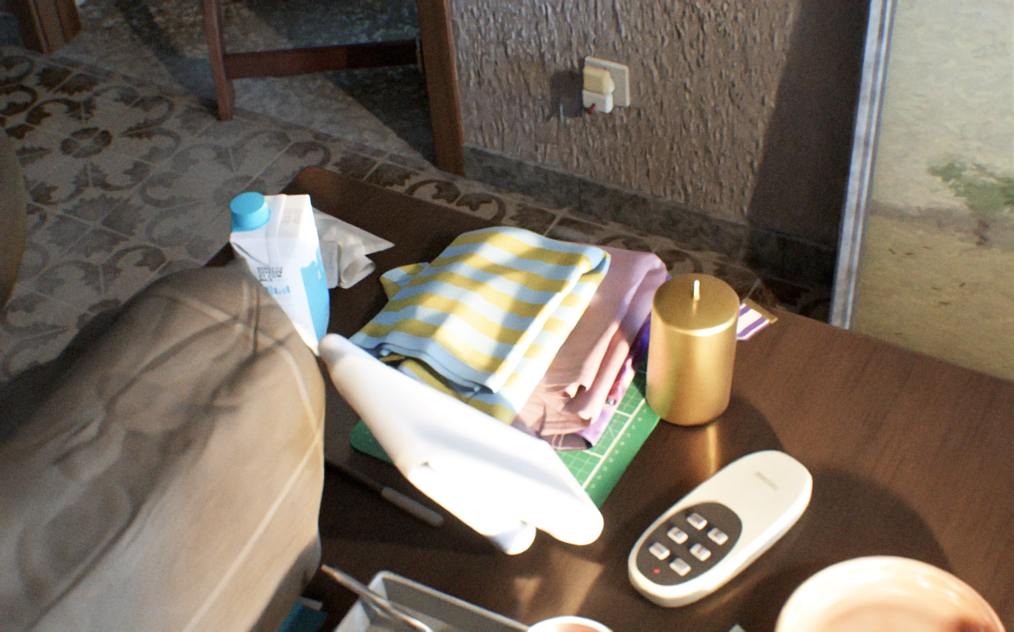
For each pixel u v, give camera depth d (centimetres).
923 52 233.2
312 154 320.5
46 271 299.9
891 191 247.7
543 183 300.3
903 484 124.4
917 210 247.0
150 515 95.6
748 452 128.2
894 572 115.7
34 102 343.1
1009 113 230.9
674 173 283.4
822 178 267.0
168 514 96.3
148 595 96.1
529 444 122.6
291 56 326.1
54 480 96.7
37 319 289.9
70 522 95.0
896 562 115.5
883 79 238.0
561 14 274.5
